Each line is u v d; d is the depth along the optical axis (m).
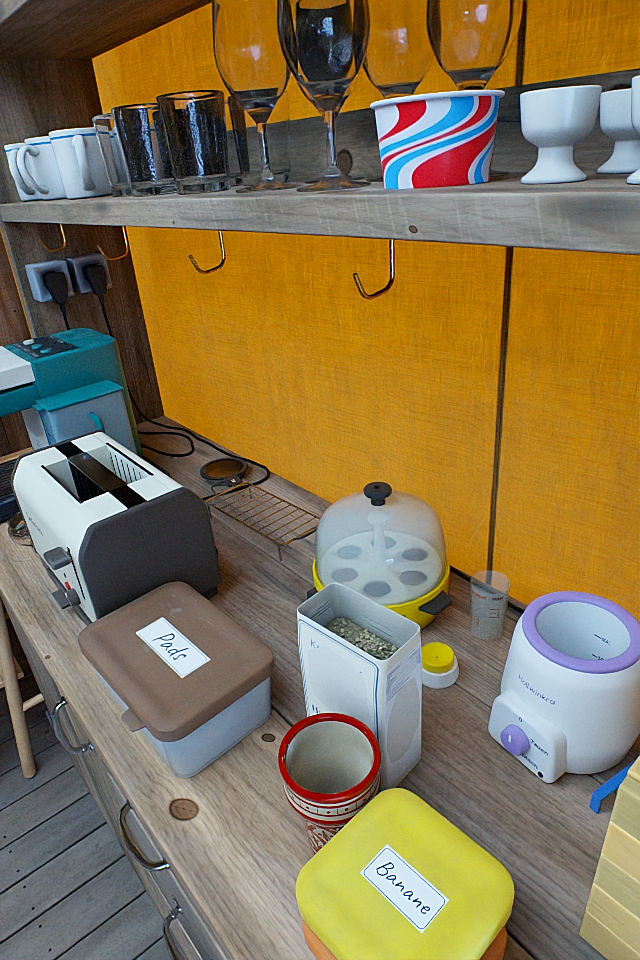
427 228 0.394
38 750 1.718
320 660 0.534
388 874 0.402
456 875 0.398
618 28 0.522
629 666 0.506
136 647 0.644
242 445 1.343
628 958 0.399
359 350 0.939
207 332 1.272
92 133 0.867
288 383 1.115
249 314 1.155
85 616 0.781
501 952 0.398
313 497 1.061
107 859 1.424
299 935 0.461
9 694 1.545
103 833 1.483
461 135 0.411
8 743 1.747
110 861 1.419
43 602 0.858
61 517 0.723
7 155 1.045
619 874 0.377
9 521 1.015
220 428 1.390
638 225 0.296
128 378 1.380
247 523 1.003
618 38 0.525
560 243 0.330
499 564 0.871
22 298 1.199
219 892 0.494
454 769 0.577
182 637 0.652
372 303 0.877
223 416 1.351
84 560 0.672
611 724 0.519
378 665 0.481
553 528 0.777
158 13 0.847
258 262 1.062
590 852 0.497
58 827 1.505
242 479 1.142
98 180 0.895
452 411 0.845
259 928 0.468
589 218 0.313
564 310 0.656
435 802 0.549
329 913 0.381
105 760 0.633
